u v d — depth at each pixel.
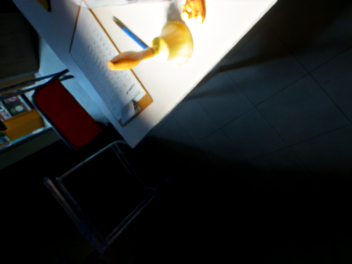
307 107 0.940
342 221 1.115
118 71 0.520
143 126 0.585
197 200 1.984
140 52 0.300
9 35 2.264
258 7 0.262
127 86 0.528
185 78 0.397
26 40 2.456
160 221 2.869
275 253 1.169
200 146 1.555
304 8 0.774
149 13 0.375
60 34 0.624
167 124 1.680
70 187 2.102
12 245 1.695
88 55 0.574
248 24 0.279
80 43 0.569
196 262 1.624
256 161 1.285
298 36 0.828
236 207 1.649
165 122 1.684
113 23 0.449
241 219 1.687
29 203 1.874
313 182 1.109
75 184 2.138
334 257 0.929
